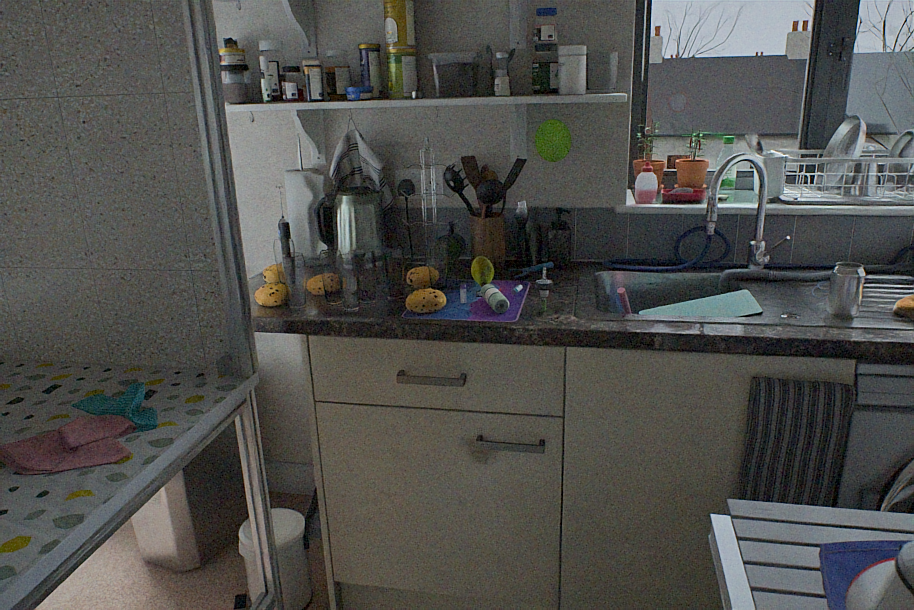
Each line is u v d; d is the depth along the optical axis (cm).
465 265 200.9
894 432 140.5
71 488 109.3
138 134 141.7
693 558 159.3
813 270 183.7
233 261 142.6
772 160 188.6
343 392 163.6
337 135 205.6
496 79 174.7
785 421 139.2
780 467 142.6
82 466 115.2
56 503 105.3
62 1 135.5
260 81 204.9
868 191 185.2
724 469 150.8
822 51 199.7
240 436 155.4
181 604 195.8
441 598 182.0
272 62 189.2
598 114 189.2
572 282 180.3
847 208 182.5
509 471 161.6
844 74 197.4
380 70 190.5
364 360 159.8
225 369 151.6
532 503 163.1
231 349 149.5
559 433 155.9
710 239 171.9
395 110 199.8
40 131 145.5
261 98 206.5
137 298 154.3
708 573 159.8
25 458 117.0
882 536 102.6
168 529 203.1
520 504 163.8
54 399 142.4
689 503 155.0
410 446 164.7
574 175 195.7
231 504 220.9
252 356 152.0
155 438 124.9
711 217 169.2
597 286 188.6
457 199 204.6
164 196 145.1
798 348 137.3
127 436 125.9
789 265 187.0
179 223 146.5
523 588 171.4
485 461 162.0
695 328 144.0
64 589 202.8
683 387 146.7
